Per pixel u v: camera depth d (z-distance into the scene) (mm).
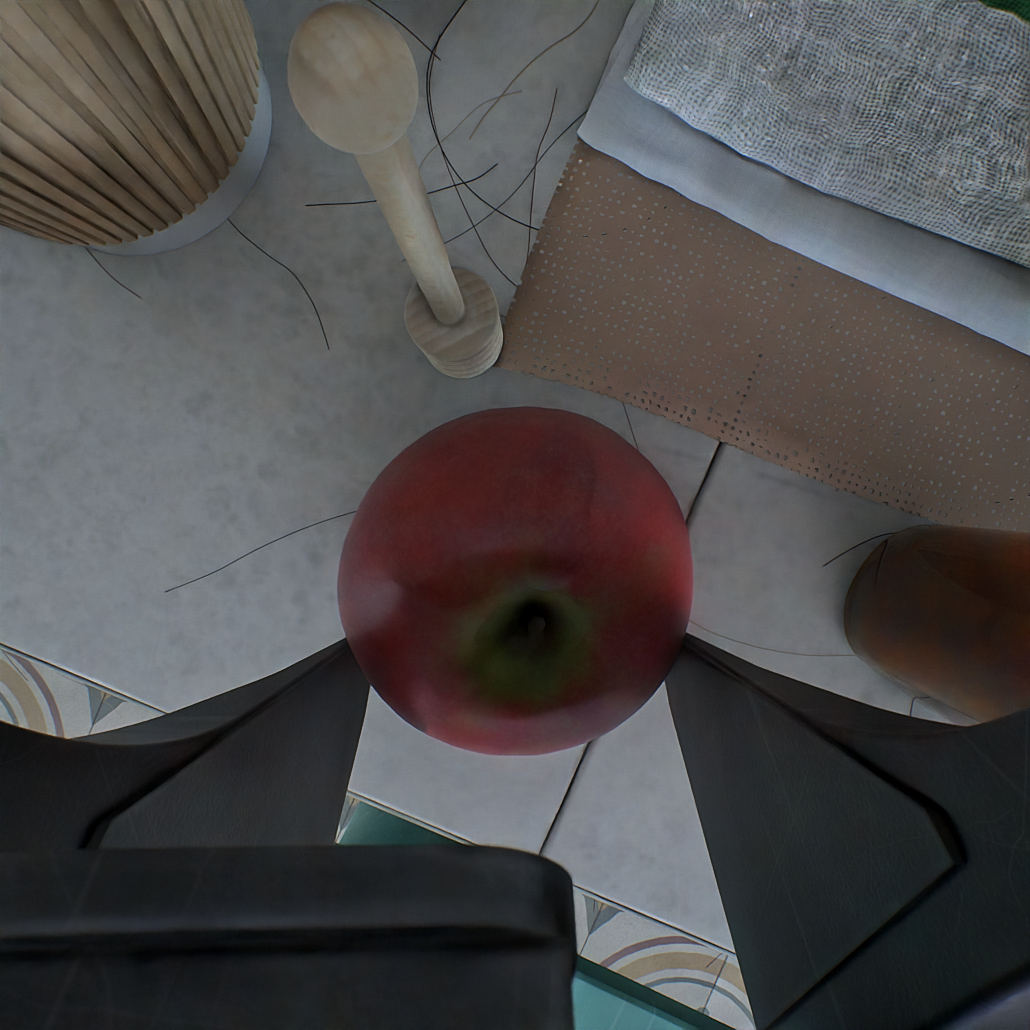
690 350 168
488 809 173
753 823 100
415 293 144
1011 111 157
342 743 128
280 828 98
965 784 55
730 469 169
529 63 167
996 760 52
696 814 172
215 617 172
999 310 157
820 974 81
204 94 129
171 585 172
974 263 158
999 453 168
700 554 170
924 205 154
